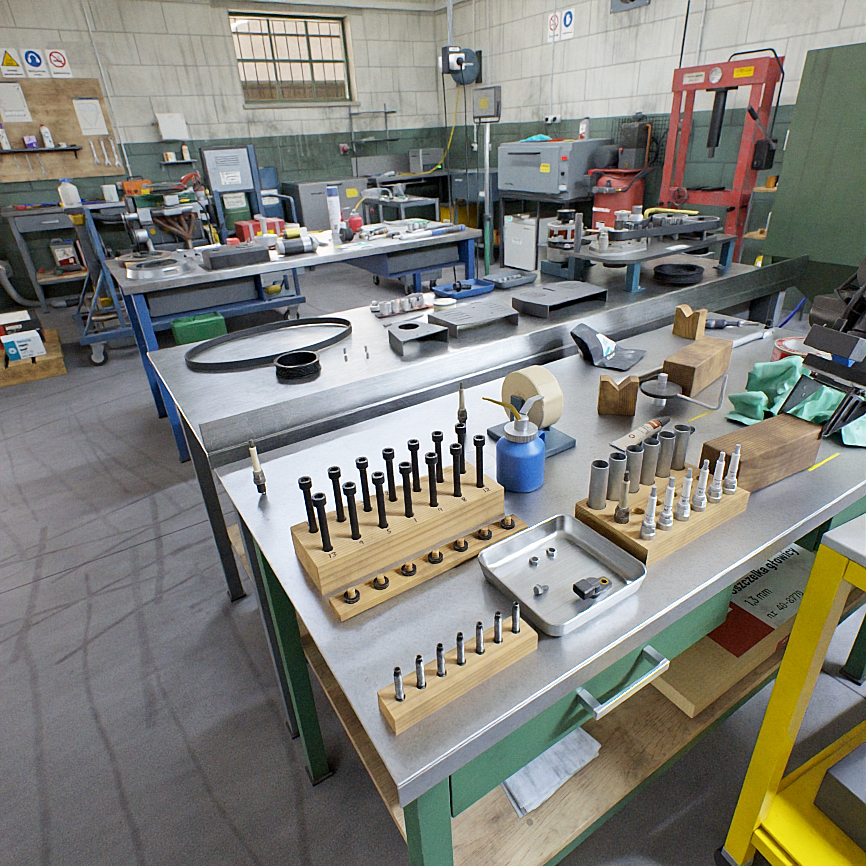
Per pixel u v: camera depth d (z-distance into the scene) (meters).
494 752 0.636
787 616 1.156
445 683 0.568
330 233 3.291
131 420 3.191
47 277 5.286
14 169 5.233
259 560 1.071
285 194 6.416
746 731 1.424
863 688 1.515
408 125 7.043
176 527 2.286
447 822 0.634
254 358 1.403
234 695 1.585
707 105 4.400
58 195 5.479
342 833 1.263
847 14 3.560
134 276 2.416
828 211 1.903
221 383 1.326
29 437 3.066
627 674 0.749
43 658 1.739
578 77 5.304
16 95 5.066
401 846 1.235
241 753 1.437
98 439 3.005
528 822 0.873
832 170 1.862
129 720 1.537
